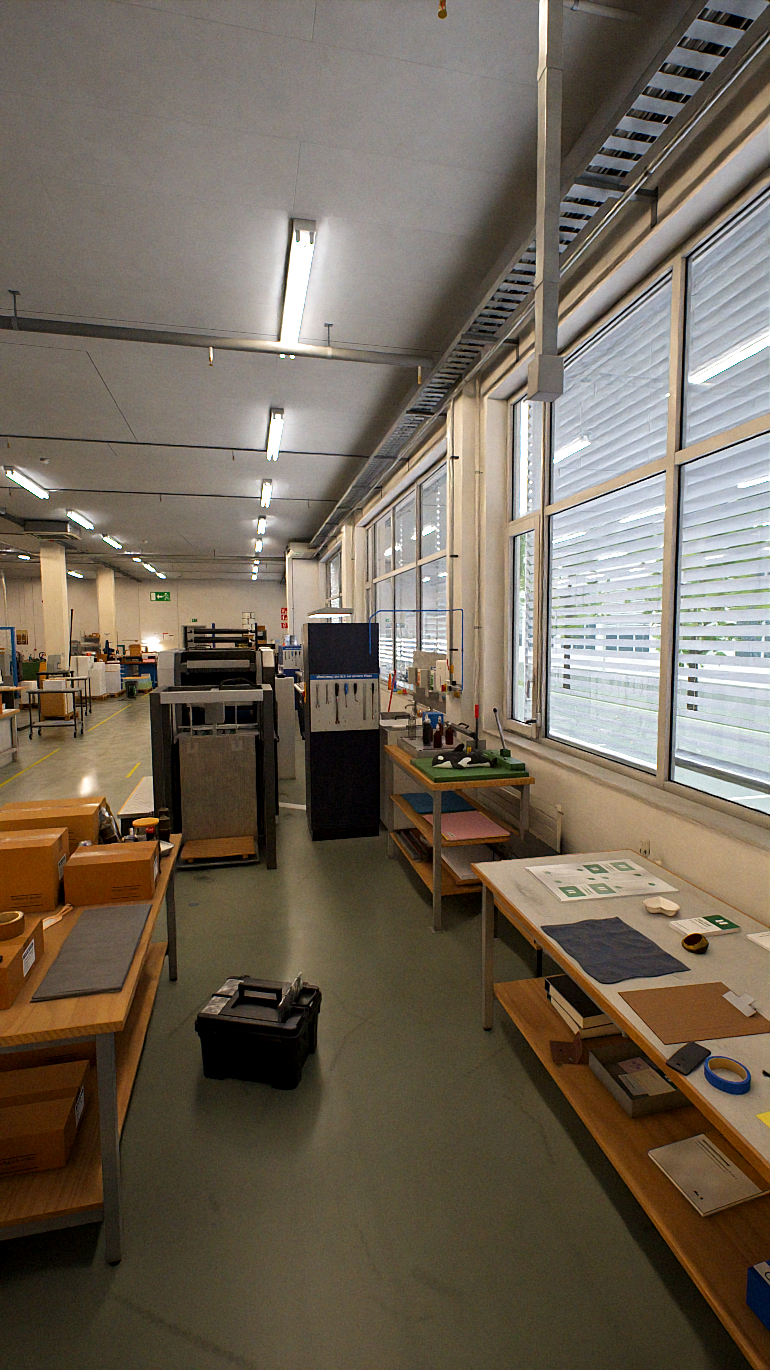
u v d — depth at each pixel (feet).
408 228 11.535
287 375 18.095
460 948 11.525
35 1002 5.735
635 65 8.235
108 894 7.828
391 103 8.806
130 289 13.527
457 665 17.333
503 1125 7.390
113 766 27.499
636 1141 6.344
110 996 5.823
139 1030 8.163
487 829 12.955
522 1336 5.177
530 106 8.869
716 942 6.766
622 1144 6.308
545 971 10.730
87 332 13.906
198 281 13.234
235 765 16.808
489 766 12.891
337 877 14.898
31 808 9.291
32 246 12.007
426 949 11.496
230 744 16.732
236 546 53.779
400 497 27.508
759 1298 4.693
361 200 10.780
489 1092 7.920
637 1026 5.337
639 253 10.002
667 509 10.230
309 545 47.366
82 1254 5.882
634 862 9.055
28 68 8.229
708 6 6.641
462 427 16.511
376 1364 4.985
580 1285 5.578
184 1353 5.069
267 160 9.855
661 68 7.425
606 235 10.761
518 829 14.110
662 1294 5.498
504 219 11.299
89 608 84.686
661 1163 6.025
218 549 55.641
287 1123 7.438
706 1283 4.961
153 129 9.237
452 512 16.918
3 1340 5.169
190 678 19.138
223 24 7.649
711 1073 4.650
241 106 8.842
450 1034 9.065
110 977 6.085
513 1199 6.426
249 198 10.715
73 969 6.230
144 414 21.250
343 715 17.313
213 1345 5.124
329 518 36.423
